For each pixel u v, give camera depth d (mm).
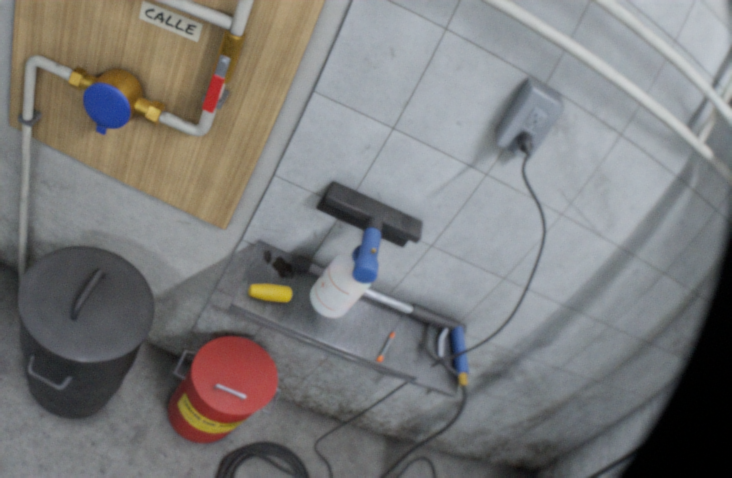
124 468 1212
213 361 1198
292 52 850
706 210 570
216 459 1266
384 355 923
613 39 578
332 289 881
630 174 653
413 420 1260
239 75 915
